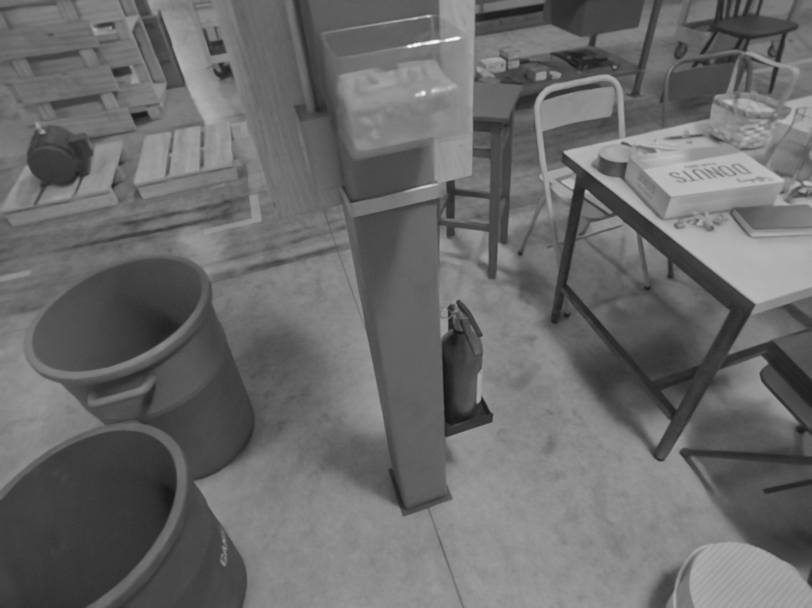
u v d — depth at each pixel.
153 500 1.278
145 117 4.047
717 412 1.641
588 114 1.952
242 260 2.463
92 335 1.468
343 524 1.451
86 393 1.205
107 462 1.142
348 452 1.627
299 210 0.864
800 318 1.924
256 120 0.742
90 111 3.798
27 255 2.636
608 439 1.596
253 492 1.545
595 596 1.268
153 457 1.152
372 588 1.318
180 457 1.022
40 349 1.256
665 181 1.224
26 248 2.689
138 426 1.088
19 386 1.942
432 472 1.357
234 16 0.647
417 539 1.405
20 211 2.826
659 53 4.342
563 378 1.789
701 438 1.575
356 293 2.216
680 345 1.865
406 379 1.047
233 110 4.018
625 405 1.686
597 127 3.312
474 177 2.917
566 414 1.677
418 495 1.422
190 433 1.419
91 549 1.200
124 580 0.850
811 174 1.276
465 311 1.015
